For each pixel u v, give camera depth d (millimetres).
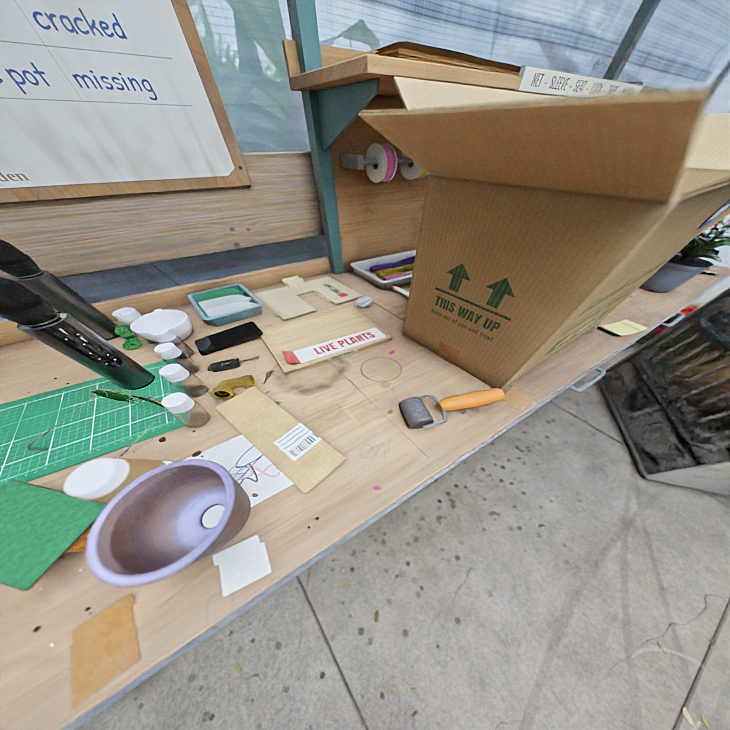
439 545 939
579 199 233
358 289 773
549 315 315
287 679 707
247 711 668
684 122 123
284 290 752
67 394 455
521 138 181
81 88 403
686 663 730
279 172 626
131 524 253
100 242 554
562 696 686
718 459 884
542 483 1107
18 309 300
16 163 423
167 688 695
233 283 726
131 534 249
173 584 265
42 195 462
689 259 695
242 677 709
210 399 451
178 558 252
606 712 667
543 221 263
